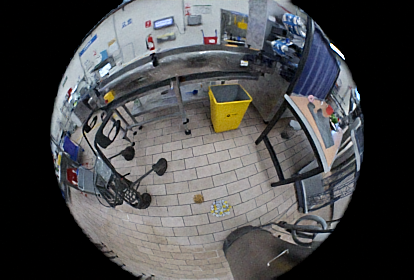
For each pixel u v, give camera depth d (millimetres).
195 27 1320
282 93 741
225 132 1250
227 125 1146
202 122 1336
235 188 900
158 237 571
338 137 320
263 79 935
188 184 931
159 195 852
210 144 1166
